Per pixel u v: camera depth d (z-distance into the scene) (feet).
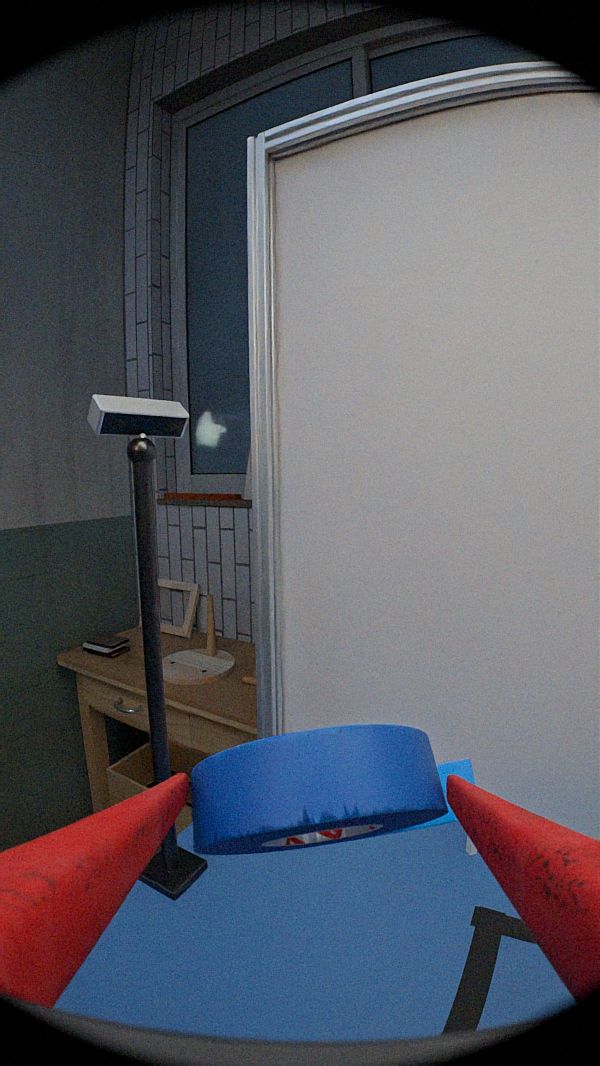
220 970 1.305
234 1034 1.090
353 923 1.481
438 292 1.810
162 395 5.958
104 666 4.855
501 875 0.329
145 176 5.490
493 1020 1.078
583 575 1.694
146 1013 1.138
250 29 4.464
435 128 1.706
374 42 4.218
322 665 2.298
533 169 1.566
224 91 5.116
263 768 0.441
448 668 1.993
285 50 4.491
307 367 2.130
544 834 0.300
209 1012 1.159
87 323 5.507
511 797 1.921
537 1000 1.117
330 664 2.275
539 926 0.260
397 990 1.225
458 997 1.179
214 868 1.733
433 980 1.249
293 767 0.433
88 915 0.263
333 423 2.105
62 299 5.182
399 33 3.989
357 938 1.421
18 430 4.896
